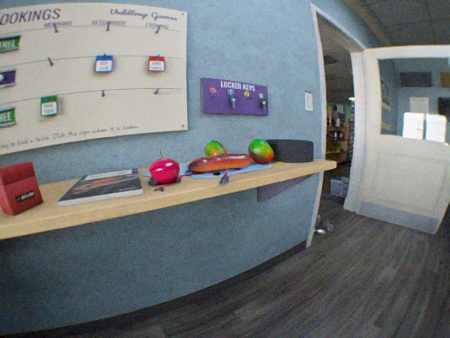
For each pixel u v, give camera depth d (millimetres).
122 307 681
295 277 1091
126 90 500
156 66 509
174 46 527
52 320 478
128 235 645
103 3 333
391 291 791
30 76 315
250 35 686
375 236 1432
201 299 933
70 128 440
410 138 1314
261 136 871
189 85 627
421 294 681
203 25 565
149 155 624
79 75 403
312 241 1497
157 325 720
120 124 524
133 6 390
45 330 448
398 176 1491
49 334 458
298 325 712
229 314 824
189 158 710
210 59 634
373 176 1697
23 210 234
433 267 859
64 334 506
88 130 473
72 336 523
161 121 594
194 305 887
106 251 605
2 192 199
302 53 886
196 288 902
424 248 1096
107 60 420
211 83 649
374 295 802
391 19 1158
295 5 762
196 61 609
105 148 536
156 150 634
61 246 502
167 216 718
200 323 759
